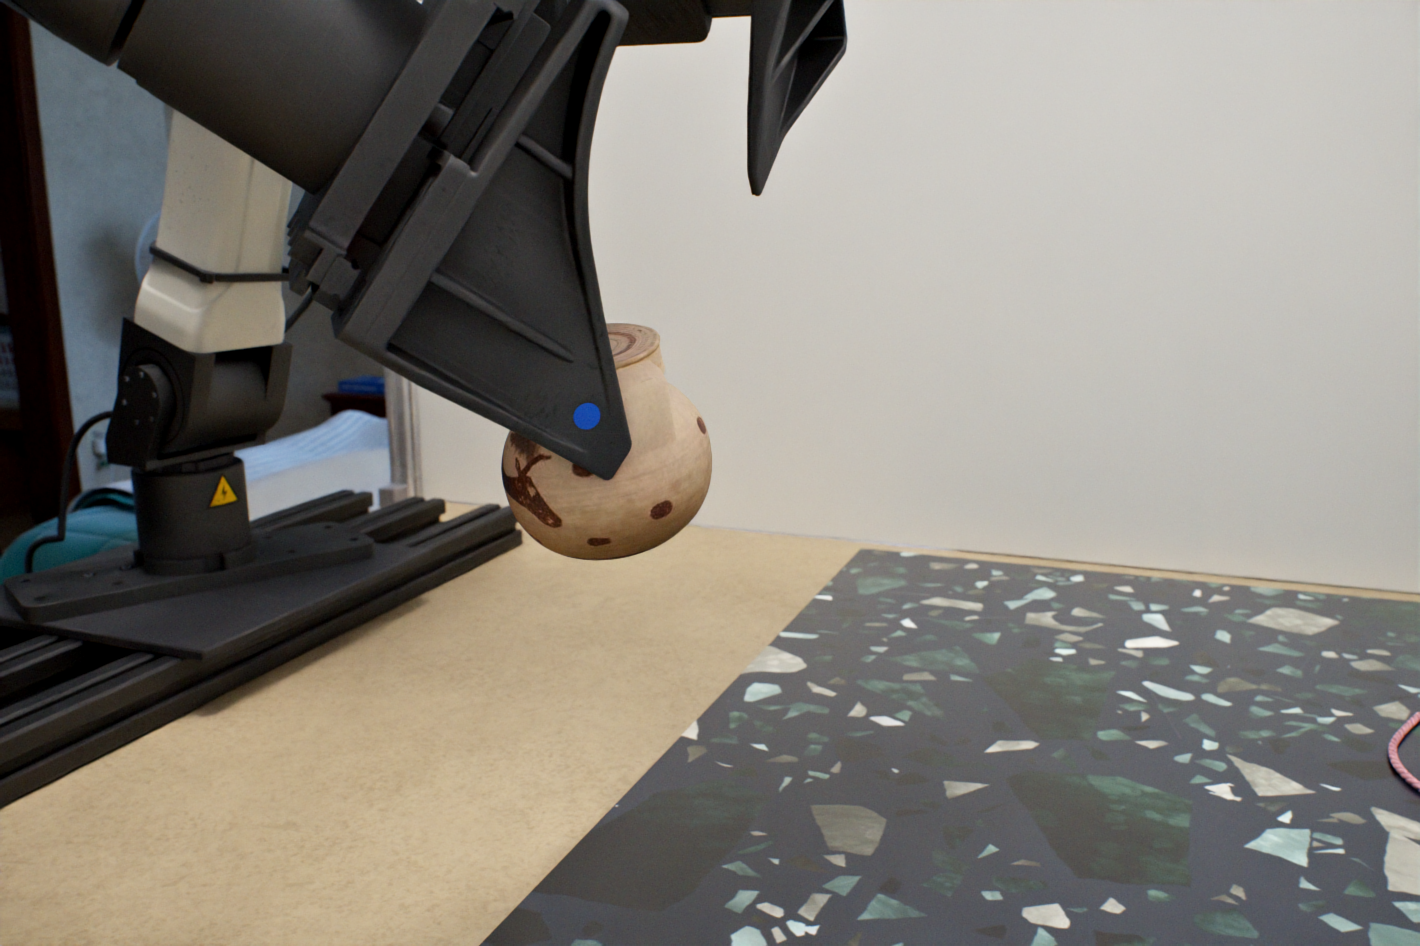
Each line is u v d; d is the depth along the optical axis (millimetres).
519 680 641
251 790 518
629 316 941
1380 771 523
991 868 450
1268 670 641
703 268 910
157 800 508
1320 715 583
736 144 881
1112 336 812
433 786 522
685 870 450
